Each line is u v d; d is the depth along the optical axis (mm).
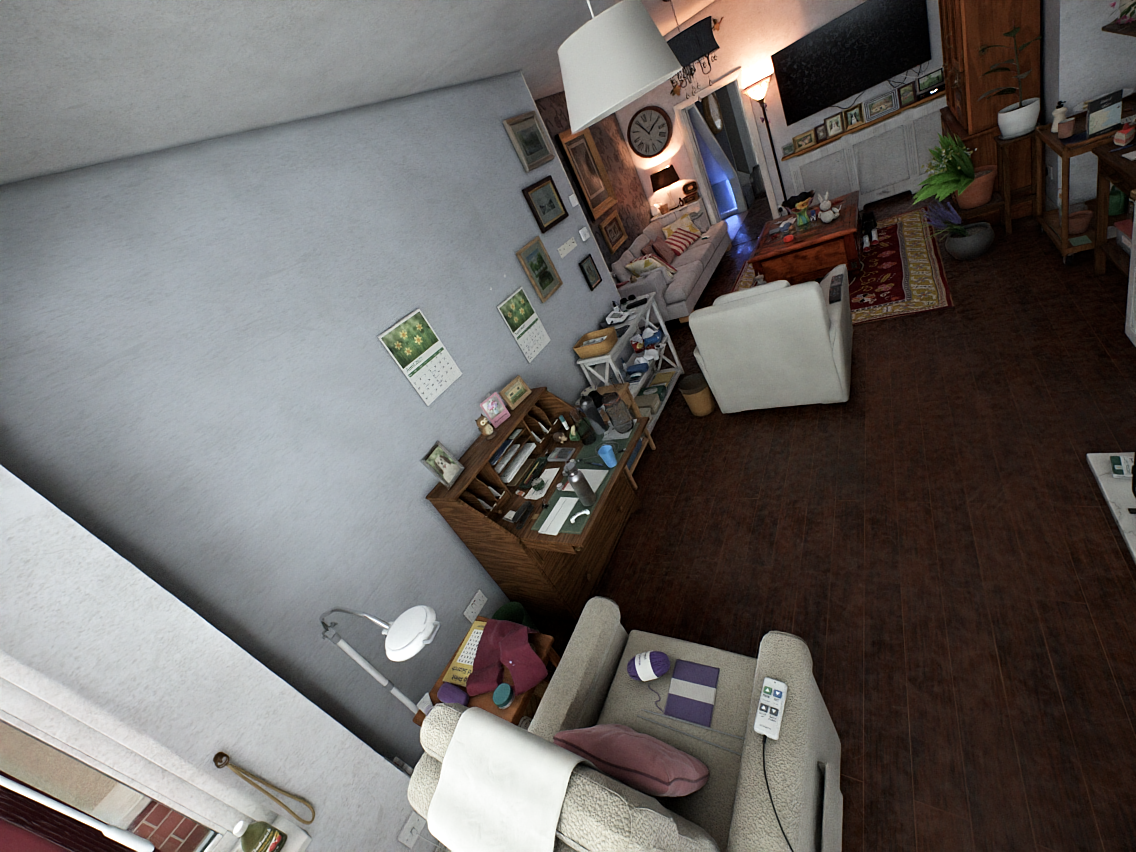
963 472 2155
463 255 2648
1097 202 2615
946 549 1914
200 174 1696
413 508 2217
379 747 1968
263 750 1378
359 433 2050
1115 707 1355
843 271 3072
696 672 1509
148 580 1224
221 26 1184
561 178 3509
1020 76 3033
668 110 5821
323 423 1934
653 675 1522
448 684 1767
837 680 1717
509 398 2641
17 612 1052
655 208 6511
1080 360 2360
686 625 2169
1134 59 2800
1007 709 1452
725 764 1278
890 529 2092
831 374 2729
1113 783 1249
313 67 1633
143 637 1205
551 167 3423
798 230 4449
